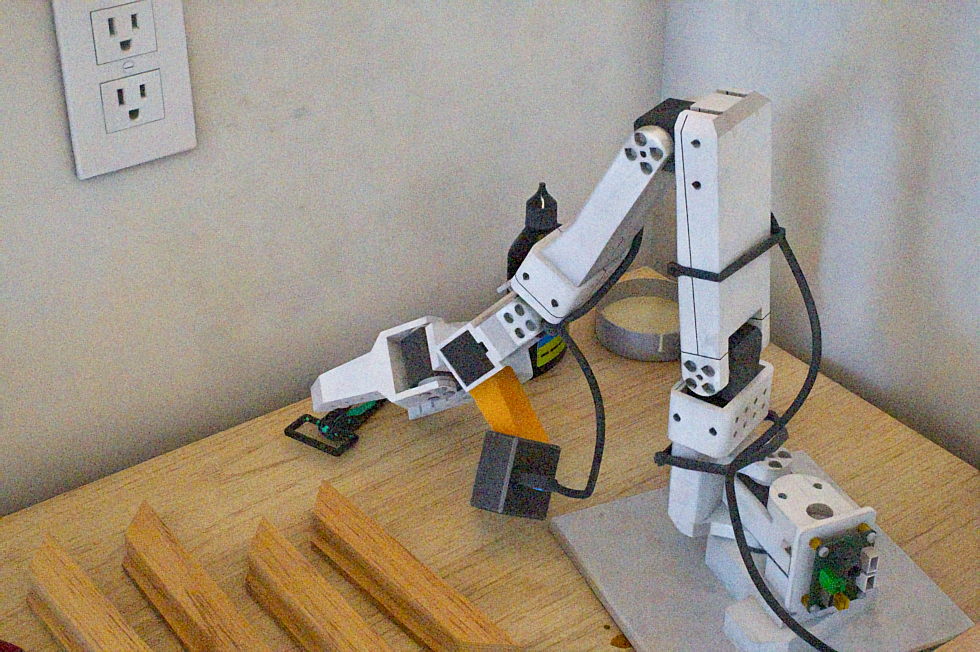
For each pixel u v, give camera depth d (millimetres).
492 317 837
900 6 896
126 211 872
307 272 970
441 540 876
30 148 821
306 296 978
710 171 715
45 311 869
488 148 1015
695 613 814
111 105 830
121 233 877
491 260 1062
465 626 790
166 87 846
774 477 795
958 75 878
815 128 981
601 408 798
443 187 1007
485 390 869
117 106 832
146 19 820
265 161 914
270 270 952
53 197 841
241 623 791
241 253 933
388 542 844
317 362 1008
